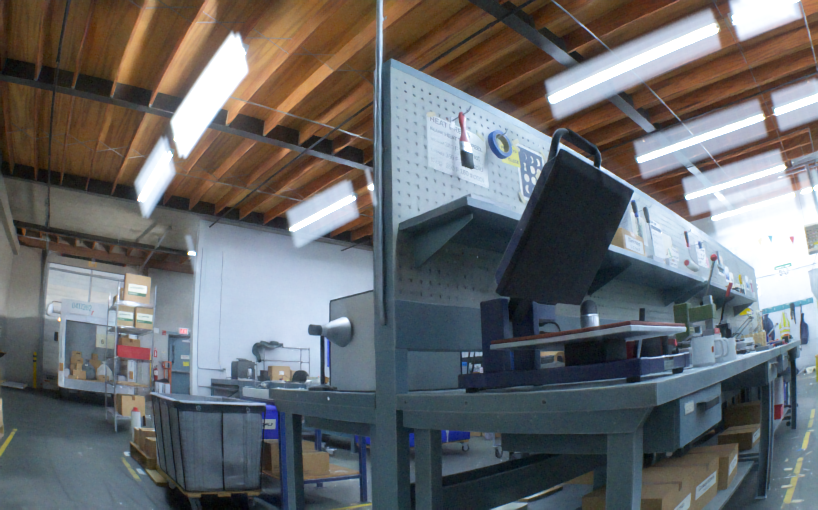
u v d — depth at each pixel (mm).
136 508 2447
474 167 1680
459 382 1257
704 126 7085
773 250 9759
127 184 9186
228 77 6025
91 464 3401
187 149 7937
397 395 1334
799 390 5796
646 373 889
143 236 12222
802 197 9188
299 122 7335
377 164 1549
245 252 11638
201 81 6041
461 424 1152
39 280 11741
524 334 1395
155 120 6885
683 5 4467
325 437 7427
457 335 1539
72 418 6192
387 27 4906
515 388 1368
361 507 3114
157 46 5173
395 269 1442
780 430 3472
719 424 3556
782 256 9527
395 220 1485
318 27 4850
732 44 4621
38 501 2013
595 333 959
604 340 1072
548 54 5472
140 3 4377
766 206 10045
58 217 10400
